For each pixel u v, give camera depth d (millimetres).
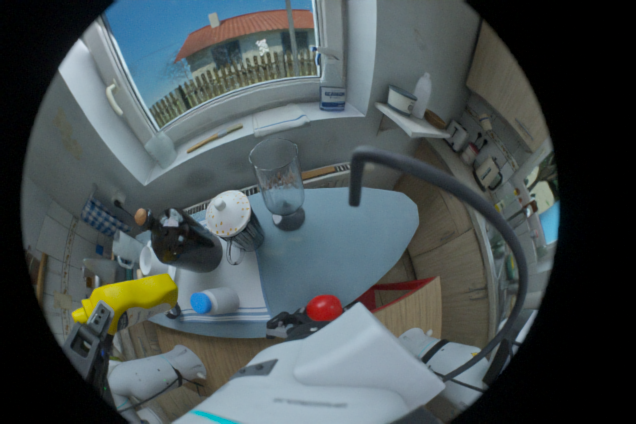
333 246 301
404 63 195
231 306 223
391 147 591
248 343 267
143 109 247
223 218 204
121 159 240
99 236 374
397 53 168
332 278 269
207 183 517
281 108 457
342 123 439
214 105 384
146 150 390
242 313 244
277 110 458
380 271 258
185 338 251
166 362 105
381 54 191
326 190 368
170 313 189
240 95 387
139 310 69
